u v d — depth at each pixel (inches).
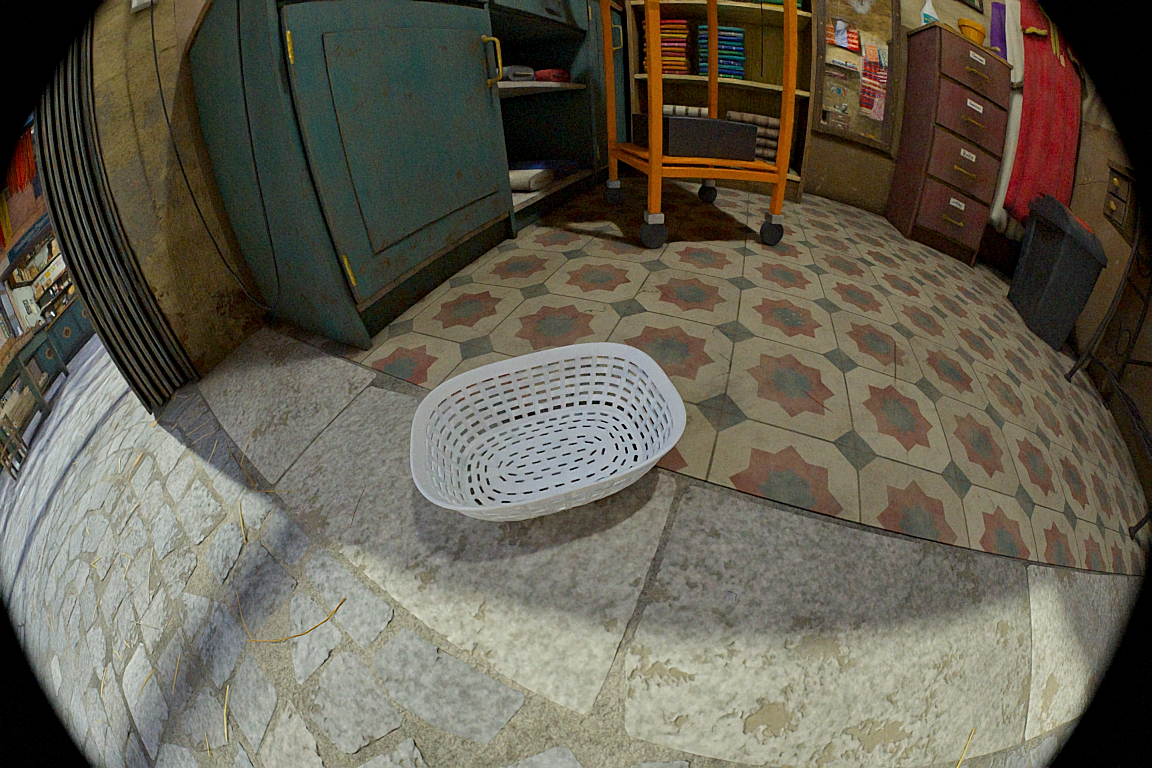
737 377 19.61
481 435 17.40
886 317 23.72
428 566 12.97
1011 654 4.59
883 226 45.09
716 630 10.44
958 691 5.21
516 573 12.74
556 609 11.65
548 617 11.44
